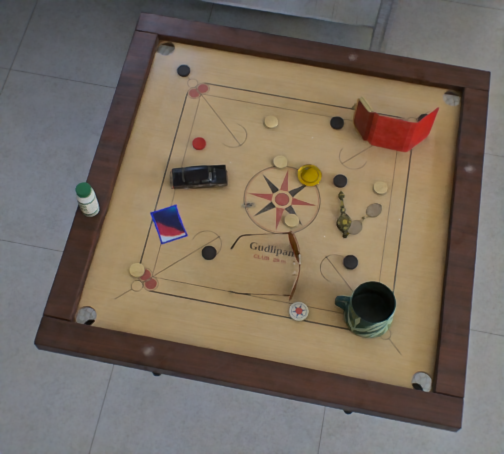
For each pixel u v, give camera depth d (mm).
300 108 1913
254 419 2233
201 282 1720
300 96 1928
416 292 1718
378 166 1849
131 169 1835
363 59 1952
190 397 2256
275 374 1615
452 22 2841
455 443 2213
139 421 2226
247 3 2561
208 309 1694
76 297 1679
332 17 2543
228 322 1682
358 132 1880
